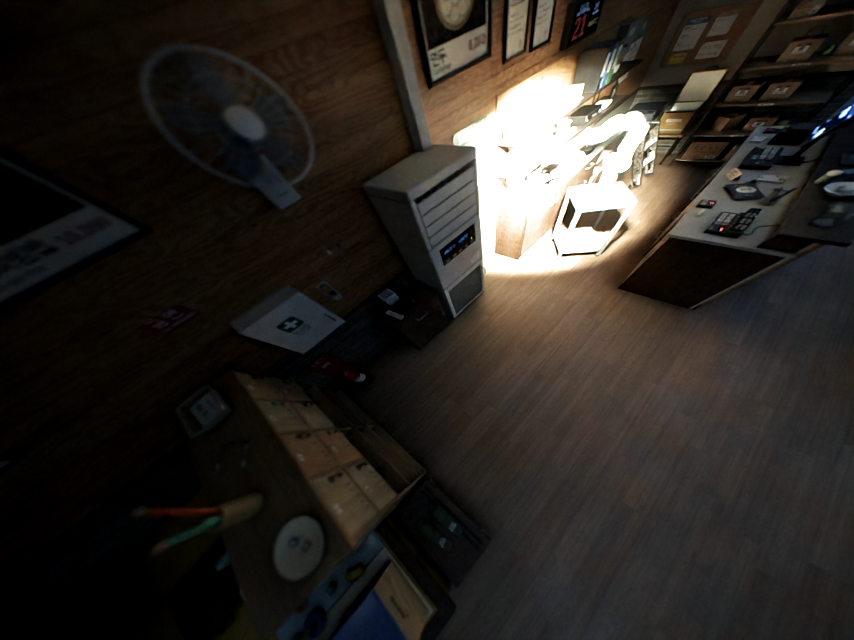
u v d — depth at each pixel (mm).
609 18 1923
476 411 2059
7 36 533
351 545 808
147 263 916
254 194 1016
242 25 742
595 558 1426
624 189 2178
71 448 1118
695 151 3202
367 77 1041
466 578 1493
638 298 2345
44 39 563
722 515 1417
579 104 1954
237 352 1420
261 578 809
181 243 949
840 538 1280
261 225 1105
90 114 656
